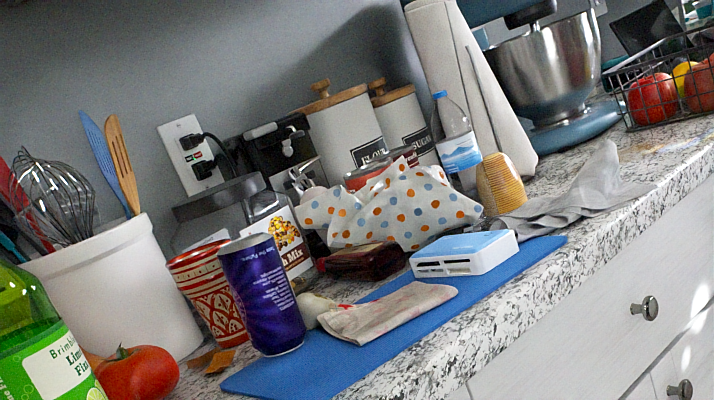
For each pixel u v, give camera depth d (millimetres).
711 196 1100
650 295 942
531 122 1516
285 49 1326
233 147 1161
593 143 1298
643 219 906
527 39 1272
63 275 894
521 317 753
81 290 901
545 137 1326
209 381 849
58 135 1072
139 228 933
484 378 770
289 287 811
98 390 627
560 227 907
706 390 1123
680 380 1051
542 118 1377
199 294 906
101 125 1113
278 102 1319
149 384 815
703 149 1009
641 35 1472
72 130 1085
